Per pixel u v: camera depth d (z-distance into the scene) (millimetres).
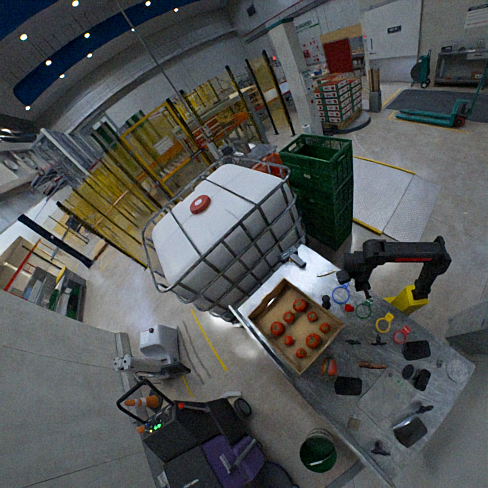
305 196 1594
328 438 825
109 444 1000
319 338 722
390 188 1925
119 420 1299
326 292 878
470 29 1548
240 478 626
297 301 862
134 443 1184
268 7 9059
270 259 1500
